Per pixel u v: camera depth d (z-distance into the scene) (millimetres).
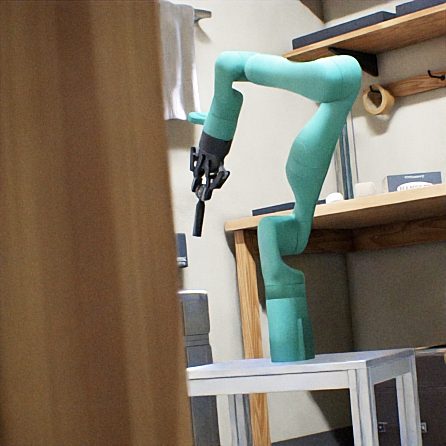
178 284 209
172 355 206
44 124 190
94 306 194
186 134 3481
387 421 3053
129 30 207
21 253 184
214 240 3518
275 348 2365
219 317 3496
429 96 3702
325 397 3818
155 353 203
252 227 3449
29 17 190
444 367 2915
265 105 3762
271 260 2366
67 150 193
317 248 3767
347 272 3979
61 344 188
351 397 2141
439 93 3671
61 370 187
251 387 2231
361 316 3933
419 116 3734
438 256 3684
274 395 3636
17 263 183
